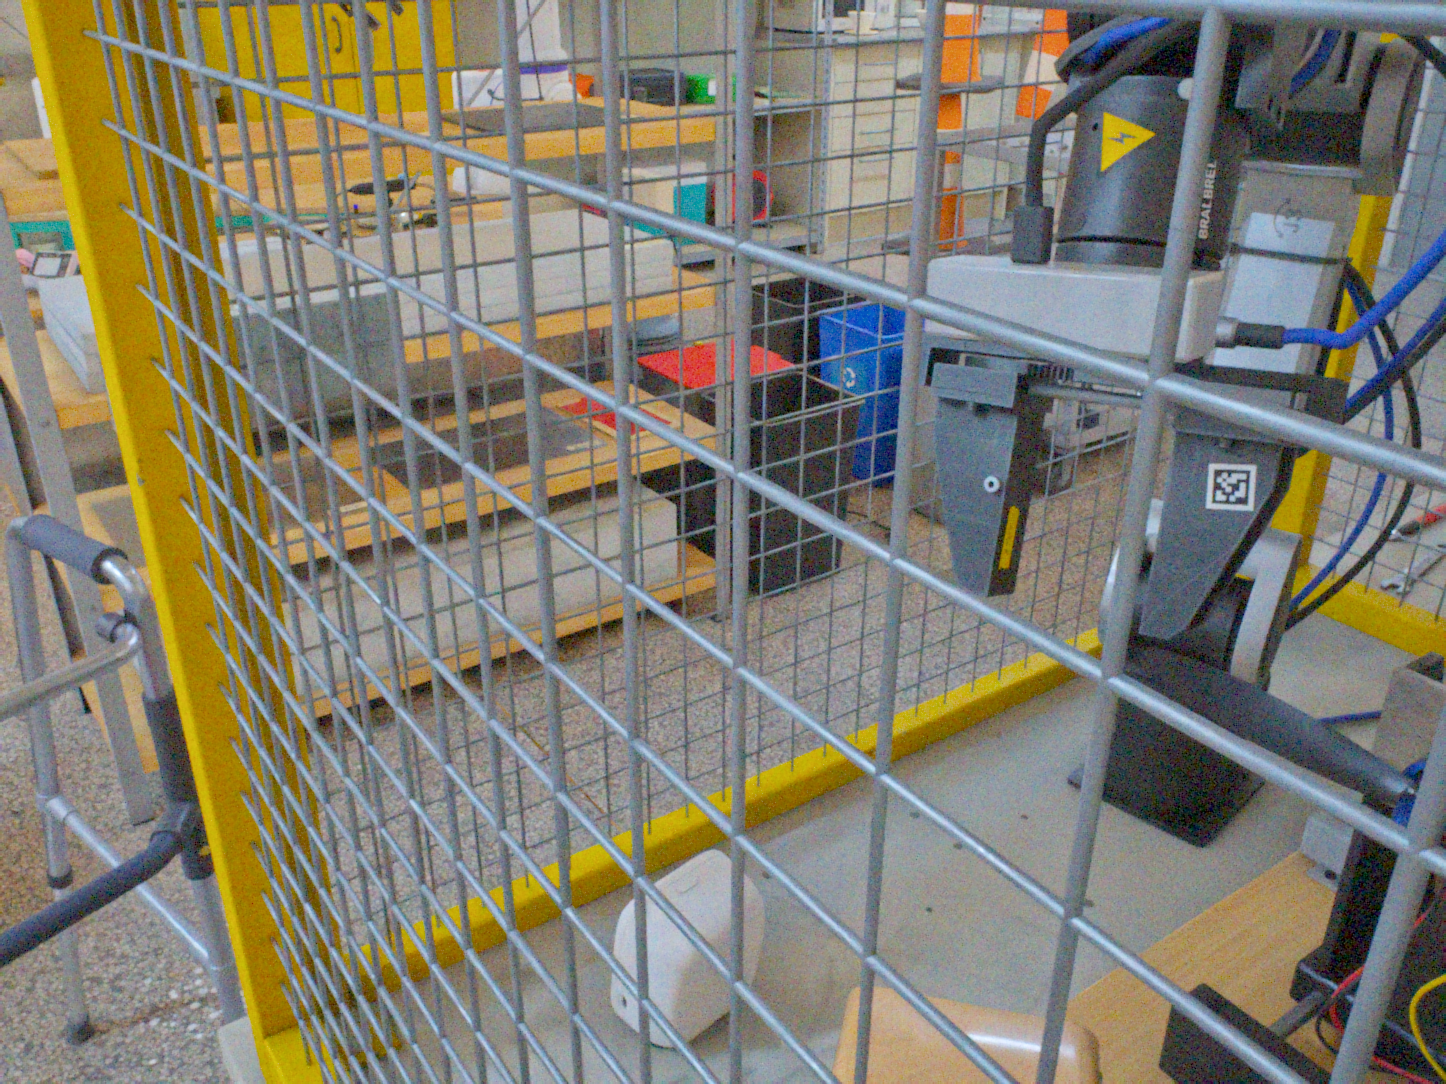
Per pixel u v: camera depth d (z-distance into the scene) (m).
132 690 2.206
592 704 0.191
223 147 1.878
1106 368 0.094
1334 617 0.933
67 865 1.477
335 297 1.968
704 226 0.135
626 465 0.163
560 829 0.216
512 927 0.253
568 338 2.780
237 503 0.485
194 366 0.457
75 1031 1.647
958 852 0.730
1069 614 2.701
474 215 2.830
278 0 0.438
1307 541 0.951
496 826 0.244
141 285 0.407
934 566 2.900
